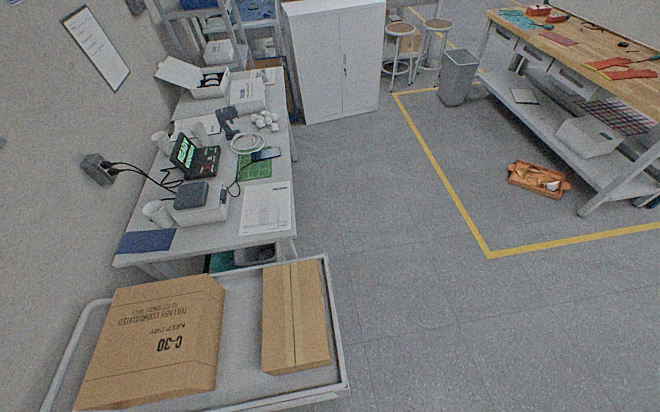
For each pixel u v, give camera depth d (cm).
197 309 75.8
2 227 73.1
